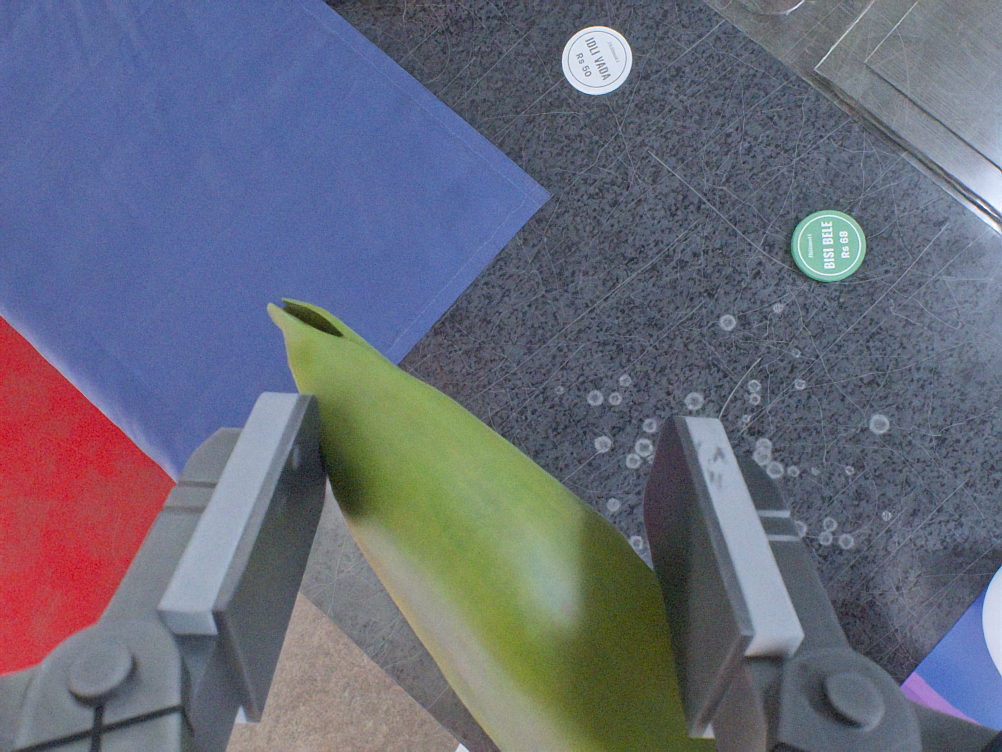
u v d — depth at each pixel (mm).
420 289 367
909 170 356
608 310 361
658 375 357
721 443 91
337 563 361
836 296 354
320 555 362
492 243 366
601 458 356
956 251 352
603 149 366
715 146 363
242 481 79
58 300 378
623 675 86
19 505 1438
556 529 92
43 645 1416
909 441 347
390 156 373
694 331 357
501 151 370
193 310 374
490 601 86
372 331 367
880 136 507
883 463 347
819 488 348
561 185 367
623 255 362
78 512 1430
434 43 376
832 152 359
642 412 356
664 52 368
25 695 56
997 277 350
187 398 370
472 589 87
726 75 365
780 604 71
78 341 374
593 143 367
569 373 360
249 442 84
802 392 352
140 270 377
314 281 371
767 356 354
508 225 366
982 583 341
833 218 353
